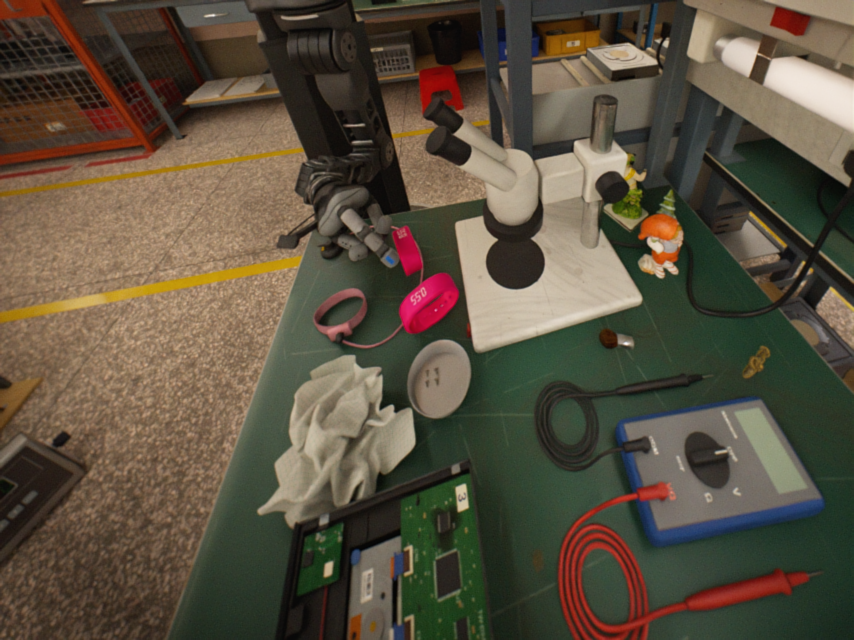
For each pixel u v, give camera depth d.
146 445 0.963
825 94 0.206
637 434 0.366
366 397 0.414
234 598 0.312
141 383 1.094
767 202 0.633
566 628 0.290
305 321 0.521
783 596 0.298
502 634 0.289
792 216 0.603
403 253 0.545
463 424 0.408
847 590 0.298
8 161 2.061
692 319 0.494
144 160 2.133
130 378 1.108
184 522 0.835
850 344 1.081
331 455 0.369
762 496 0.324
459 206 0.704
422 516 0.325
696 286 0.535
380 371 0.431
